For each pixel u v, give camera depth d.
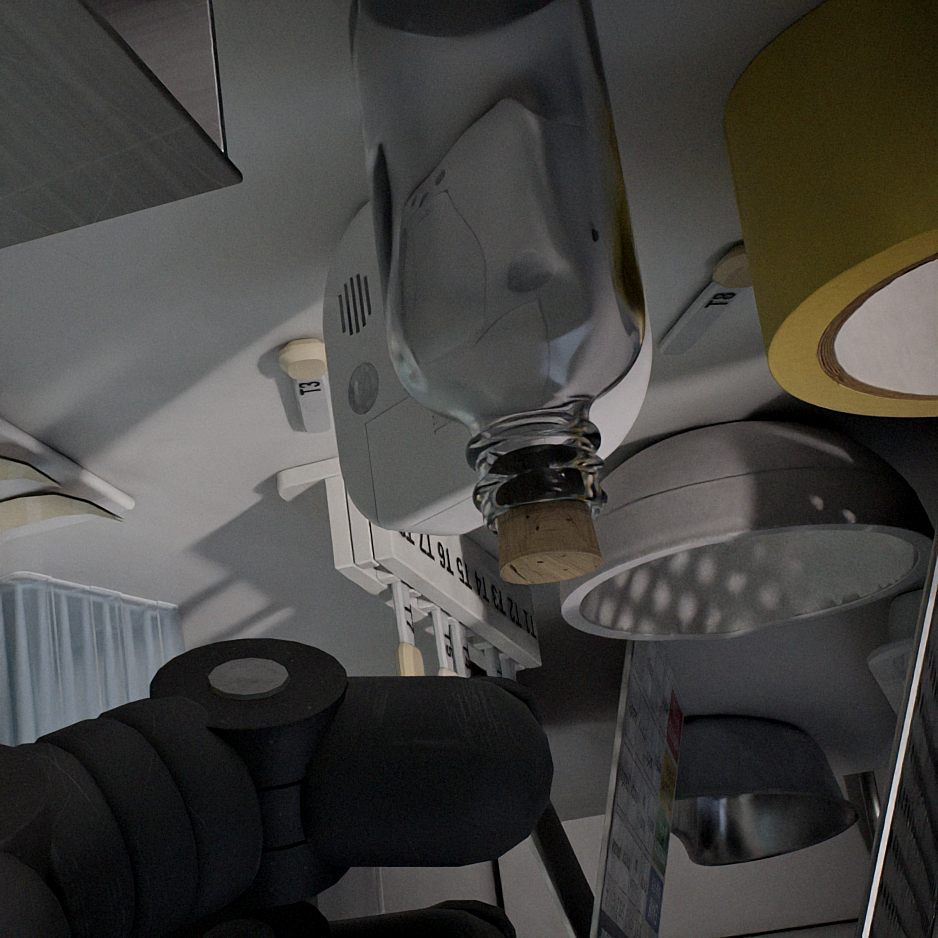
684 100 0.386
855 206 0.347
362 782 0.201
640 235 0.438
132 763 0.194
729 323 0.487
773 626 0.598
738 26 0.364
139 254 0.424
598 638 0.742
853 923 1.906
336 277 0.415
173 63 0.307
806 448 0.526
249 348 0.473
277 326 0.463
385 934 0.210
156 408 0.501
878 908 0.456
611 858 0.663
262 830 0.203
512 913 2.033
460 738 0.201
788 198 0.362
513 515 0.304
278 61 0.360
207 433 0.520
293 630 0.694
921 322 0.411
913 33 0.345
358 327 0.408
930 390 0.406
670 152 0.405
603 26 0.359
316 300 0.453
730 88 0.384
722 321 0.485
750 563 0.595
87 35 0.259
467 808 0.200
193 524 0.583
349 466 0.404
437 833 0.202
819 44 0.358
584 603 0.568
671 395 0.526
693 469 0.525
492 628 0.603
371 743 0.202
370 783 0.201
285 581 0.642
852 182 0.348
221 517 0.580
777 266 0.366
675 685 0.805
